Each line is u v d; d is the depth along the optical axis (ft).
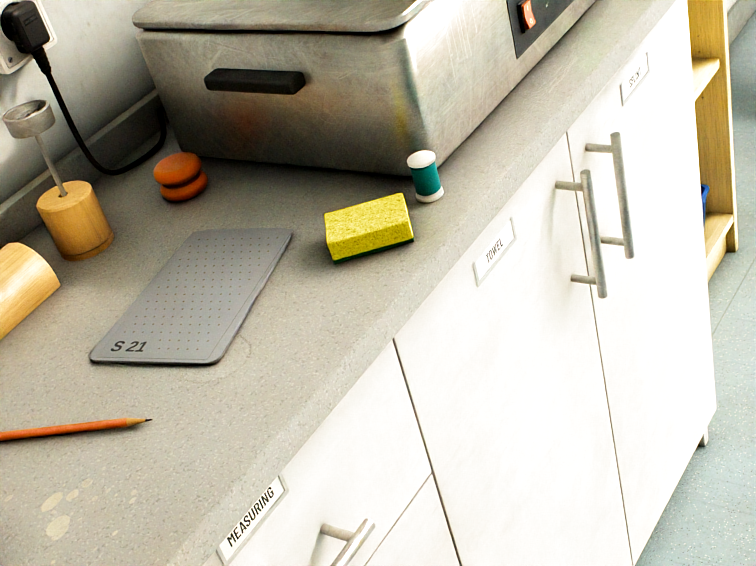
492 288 3.791
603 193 4.434
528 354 4.119
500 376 3.959
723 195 7.590
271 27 3.549
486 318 3.793
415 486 3.590
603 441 4.917
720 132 7.290
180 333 3.272
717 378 6.895
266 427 2.865
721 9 6.744
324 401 2.970
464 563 3.983
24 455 3.012
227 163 4.116
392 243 3.372
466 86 3.694
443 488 3.751
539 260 4.057
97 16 4.251
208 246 3.635
